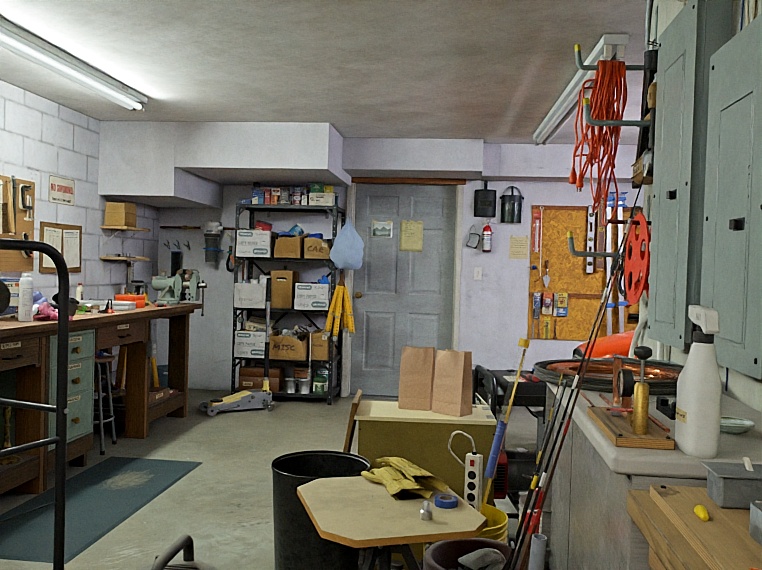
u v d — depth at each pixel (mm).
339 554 2414
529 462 3240
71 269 5362
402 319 6754
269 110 5143
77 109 5305
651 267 2284
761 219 1450
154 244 6816
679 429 1222
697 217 1935
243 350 6290
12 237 4628
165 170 5670
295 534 2400
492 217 6546
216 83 4415
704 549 810
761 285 1439
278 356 6216
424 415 2745
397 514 1836
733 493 940
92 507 3488
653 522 937
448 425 2690
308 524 2384
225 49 3708
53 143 5096
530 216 6508
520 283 6530
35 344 3610
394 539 1681
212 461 4393
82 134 5476
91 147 5614
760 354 1433
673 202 2057
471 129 5614
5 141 4565
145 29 3426
